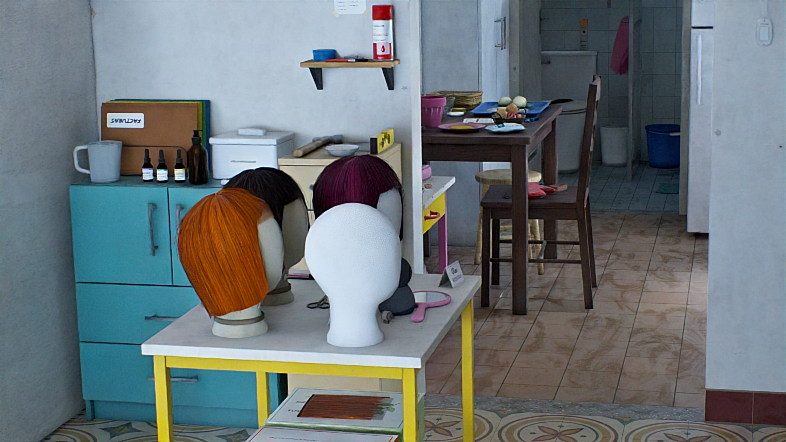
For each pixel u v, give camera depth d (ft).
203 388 14.992
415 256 15.466
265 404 11.598
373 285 9.151
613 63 30.185
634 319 19.068
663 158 31.004
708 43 23.162
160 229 14.749
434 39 23.160
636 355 17.437
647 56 31.644
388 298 9.959
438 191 17.422
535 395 16.009
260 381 11.568
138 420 15.411
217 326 9.591
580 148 30.993
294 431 10.392
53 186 14.927
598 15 31.718
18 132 14.165
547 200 19.588
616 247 23.419
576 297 20.266
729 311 14.737
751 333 14.728
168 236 14.744
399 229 10.788
